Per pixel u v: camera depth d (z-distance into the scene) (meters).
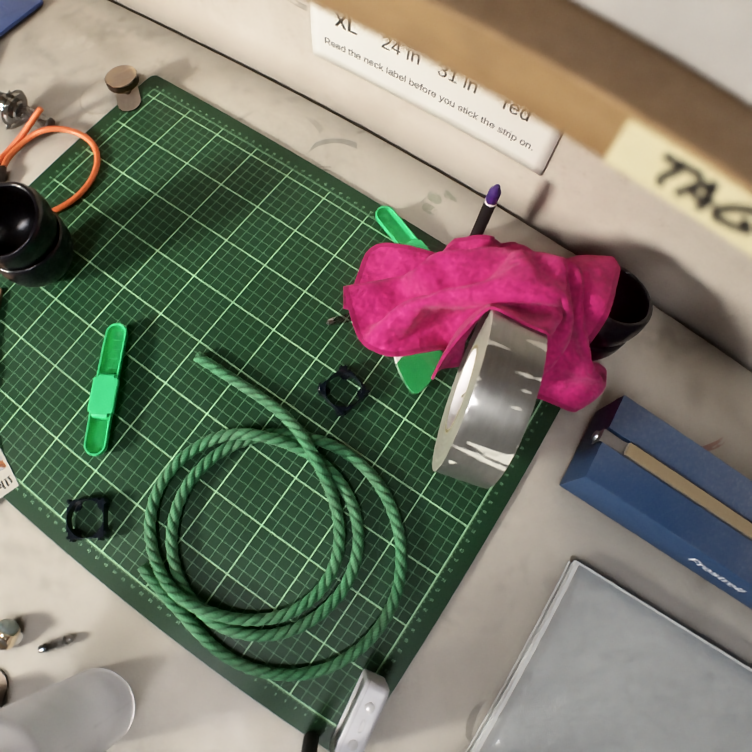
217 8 0.568
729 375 0.560
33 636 0.416
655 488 0.447
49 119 0.557
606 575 0.481
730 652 0.468
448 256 0.487
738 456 0.531
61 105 0.584
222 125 0.589
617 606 0.460
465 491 0.490
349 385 0.510
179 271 0.528
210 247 0.540
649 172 0.135
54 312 0.502
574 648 0.446
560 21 0.132
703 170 0.125
